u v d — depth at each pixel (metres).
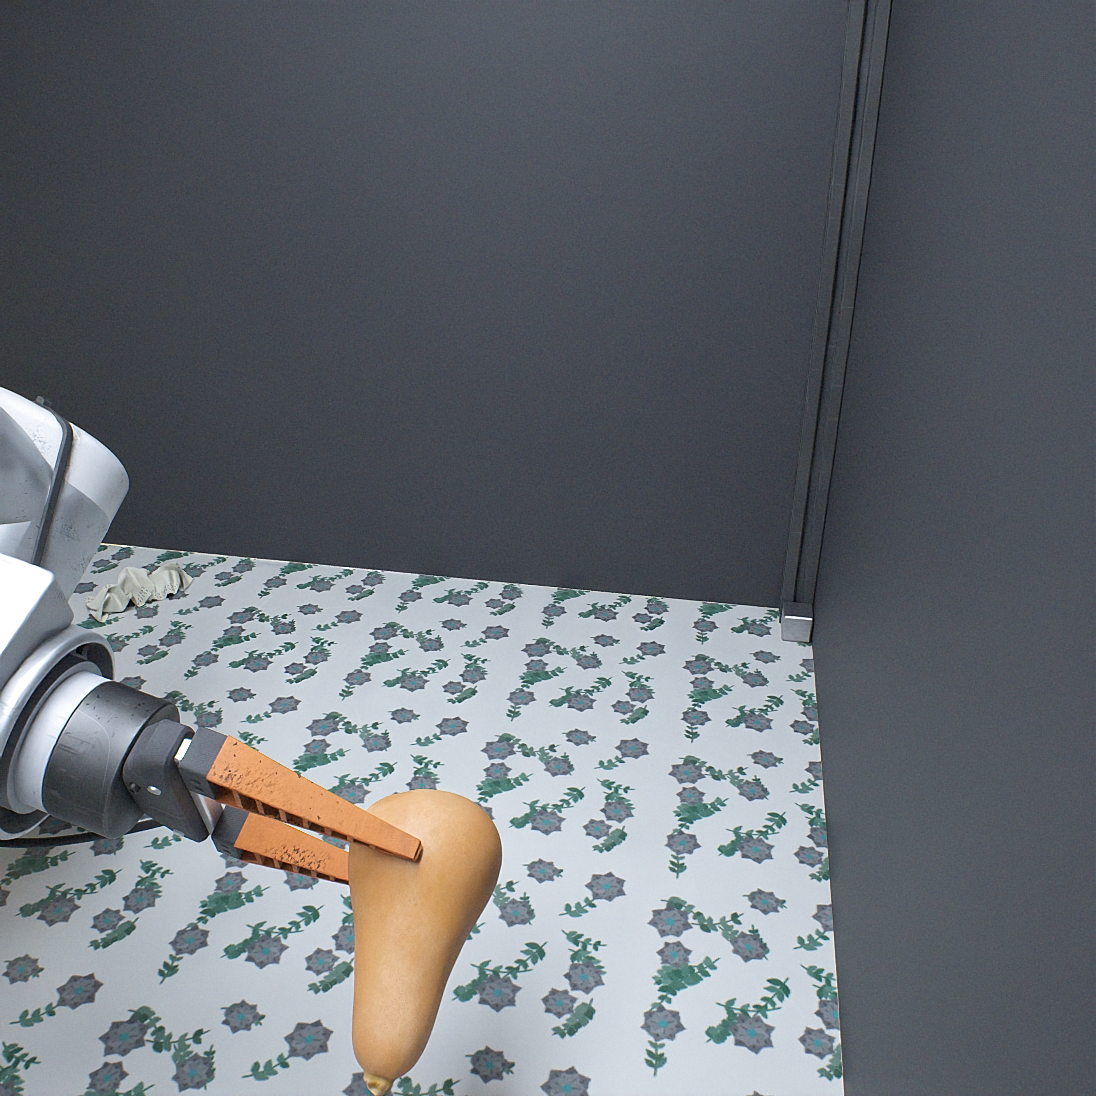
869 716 0.551
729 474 0.906
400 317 0.899
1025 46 0.333
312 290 0.903
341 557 1.032
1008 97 0.353
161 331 0.953
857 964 0.508
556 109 0.791
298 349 0.933
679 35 0.749
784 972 0.575
